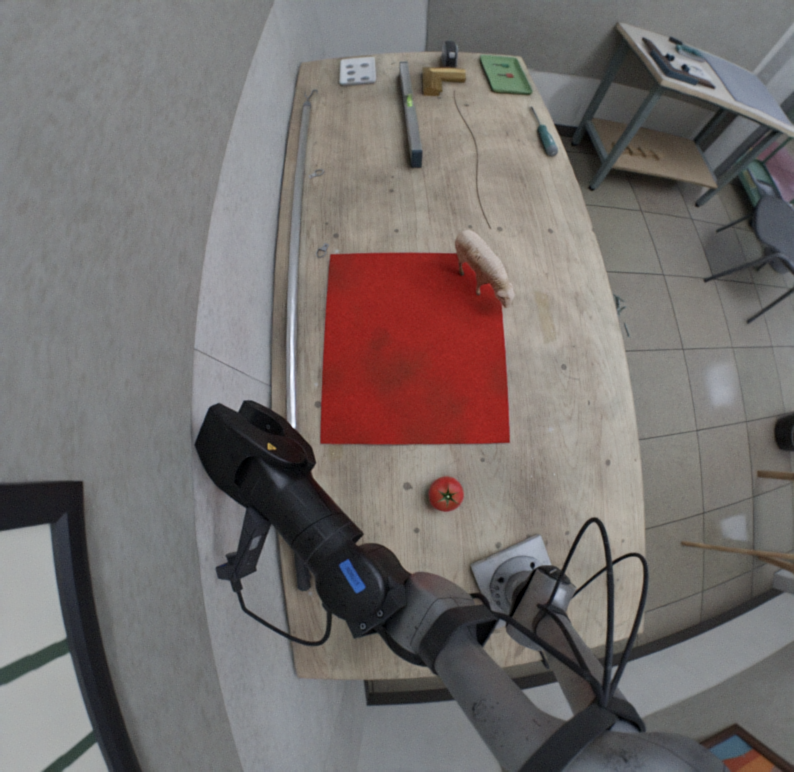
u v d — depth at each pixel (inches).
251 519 12.61
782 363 58.36
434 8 38.83
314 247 25.49
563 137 67.81
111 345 8.83
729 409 56.63
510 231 25.71
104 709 5.12
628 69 46.34
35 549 5.11
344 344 24.00
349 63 29.71
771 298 61.26
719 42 33.97
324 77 29.46
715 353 58.66
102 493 7.95
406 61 27.44
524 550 21.15
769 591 48.79
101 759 4.49
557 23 39.67
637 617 8.82
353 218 25.92
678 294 60.83
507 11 38.65
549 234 25.70
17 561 4.55
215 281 16.61
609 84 48.60
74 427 7.20
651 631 49.55
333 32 42.49
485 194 26.34
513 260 25.25
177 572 10.81
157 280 11.17
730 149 57.16
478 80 29.26
